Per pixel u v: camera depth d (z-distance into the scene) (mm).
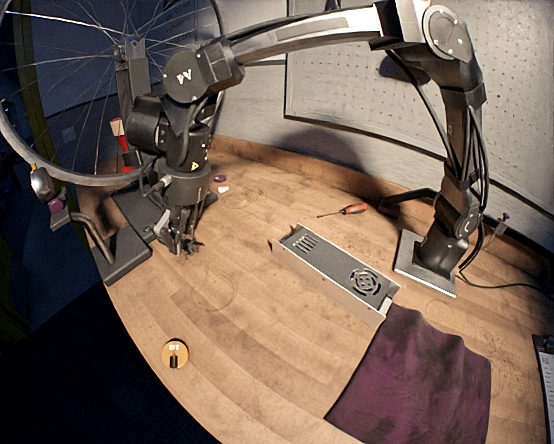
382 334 229
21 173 2445
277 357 216
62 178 265
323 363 207
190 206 300
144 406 594
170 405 637
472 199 202
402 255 344
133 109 188
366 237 403
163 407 619
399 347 201
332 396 170
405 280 306
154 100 184
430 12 88
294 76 484
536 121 149
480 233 238
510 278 255
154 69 872
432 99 308
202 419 143
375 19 119
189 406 154
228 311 269
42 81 465
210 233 407
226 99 688
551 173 153
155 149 217
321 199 522
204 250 367
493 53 159
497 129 231
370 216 465
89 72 683
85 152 878
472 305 235
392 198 451
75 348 716
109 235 383
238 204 496
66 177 273
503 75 167
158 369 185
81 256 1358
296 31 138
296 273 330
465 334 196
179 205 251
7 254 796
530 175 201
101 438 358
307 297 292
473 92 125
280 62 496
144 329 228
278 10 399
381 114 404
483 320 203
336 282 268
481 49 174
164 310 259
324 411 156
